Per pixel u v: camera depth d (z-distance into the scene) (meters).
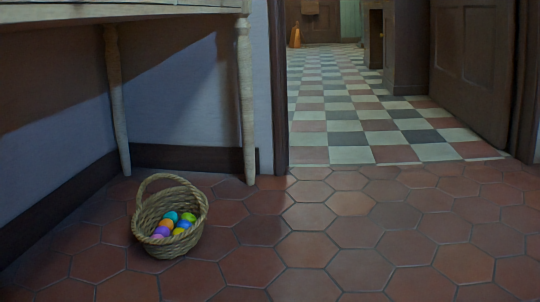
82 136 1.147
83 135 1.153
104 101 1.298
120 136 1.303
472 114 1.596
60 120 1.033
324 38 6.754
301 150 1.556
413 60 2.360
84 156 1.151
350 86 2.821
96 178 1.197
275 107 1.272
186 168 1.380
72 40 1.105
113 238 0.916
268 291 0.716
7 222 0.766
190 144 1.372
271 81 1.274
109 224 0.988
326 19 6.697
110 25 1.236
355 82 2.969
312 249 0.860
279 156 1.300
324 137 1.701
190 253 0.862
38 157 0.919
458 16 1.748
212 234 0.950
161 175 0.900
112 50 1.250
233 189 1.223
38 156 0.919
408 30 2.334
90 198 1.146
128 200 1.145
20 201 0.825
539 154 1.132
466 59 1.683
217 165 1.353
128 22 1.335
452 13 1.850
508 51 1.243
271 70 1.268
